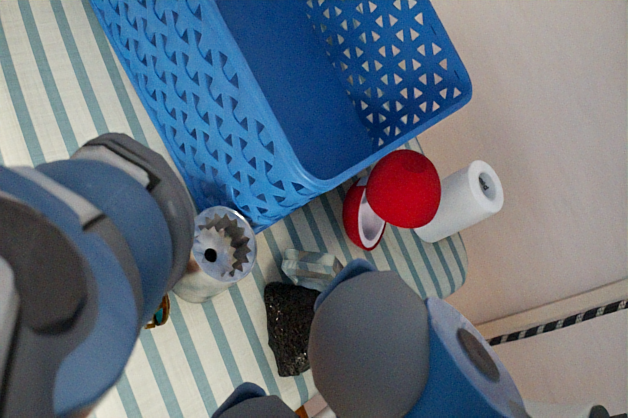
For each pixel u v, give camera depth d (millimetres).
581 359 667
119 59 363
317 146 441
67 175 65
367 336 72
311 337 79
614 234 601
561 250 653
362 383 72
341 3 456
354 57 465
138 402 304
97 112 345
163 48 323
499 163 684
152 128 365
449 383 71
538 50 614
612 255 608
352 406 73
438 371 72
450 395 71
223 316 351
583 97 590
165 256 71
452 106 380
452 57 408
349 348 72
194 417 319
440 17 694
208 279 306
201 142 332
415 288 467
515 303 717
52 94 331
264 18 452
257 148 293
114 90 357
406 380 71
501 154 679
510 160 672
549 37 601
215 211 320
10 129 309
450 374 71
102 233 57
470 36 670
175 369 322
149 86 352
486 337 765
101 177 67
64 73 340
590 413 363
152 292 69
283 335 346
